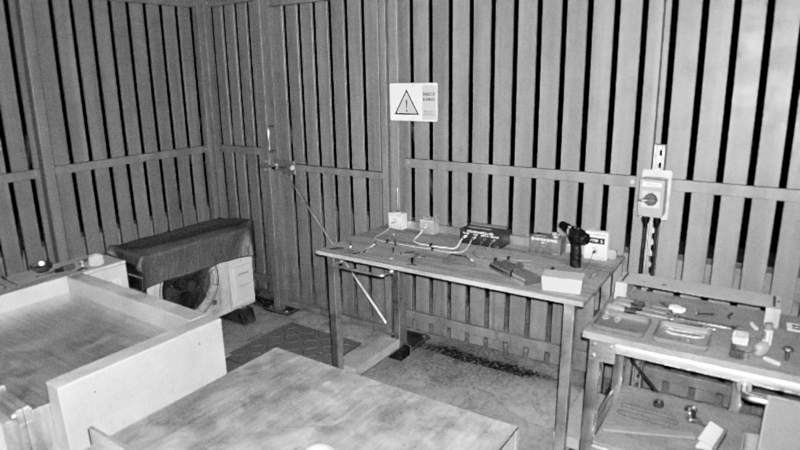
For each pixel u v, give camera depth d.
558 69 2.728
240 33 3.826
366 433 1.019
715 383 2.610
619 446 2.003
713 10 2.318
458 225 3.224
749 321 1.986
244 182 4.124
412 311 3.502
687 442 2.009
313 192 3.727
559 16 2.669
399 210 3.314
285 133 3.749
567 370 2.213
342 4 3.284
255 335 3.726
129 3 3.536
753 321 1.985
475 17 2.898
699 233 2.540
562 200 2.861
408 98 3.112
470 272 2.428
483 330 3.250
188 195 4.097
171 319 1.432
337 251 2.751
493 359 3.367
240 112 3.992
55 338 1.407
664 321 1.960
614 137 2.655
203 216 4.230
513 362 3.326
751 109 2.322
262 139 3.799
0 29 2.953
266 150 3.801
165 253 3.337
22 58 3.066
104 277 3.078
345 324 3.881
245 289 3.917
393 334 3.719
